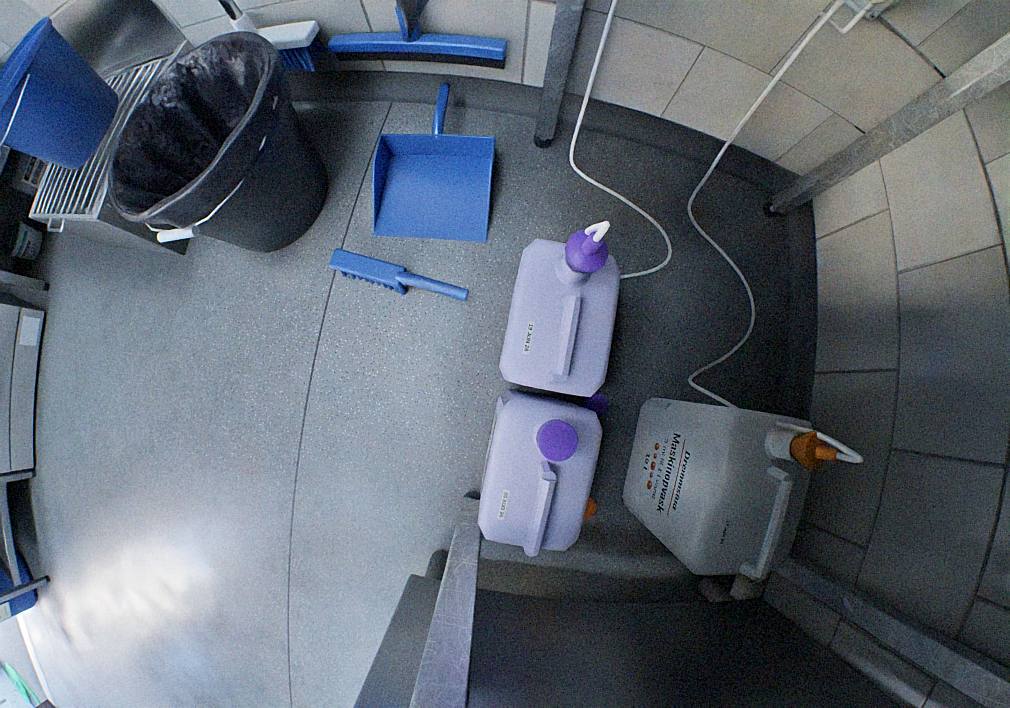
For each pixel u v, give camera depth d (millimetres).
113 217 444
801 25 282
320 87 658
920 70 216
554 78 489
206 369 648
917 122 254
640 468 575
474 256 670
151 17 353
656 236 676
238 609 595
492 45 469
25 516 585
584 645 373
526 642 371
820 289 558
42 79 222
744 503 360
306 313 659
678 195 685
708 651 347
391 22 473
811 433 301
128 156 378
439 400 645
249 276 666
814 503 470
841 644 290
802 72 356
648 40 426
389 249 671
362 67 594
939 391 270
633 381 649
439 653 215
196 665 569
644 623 426
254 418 639
